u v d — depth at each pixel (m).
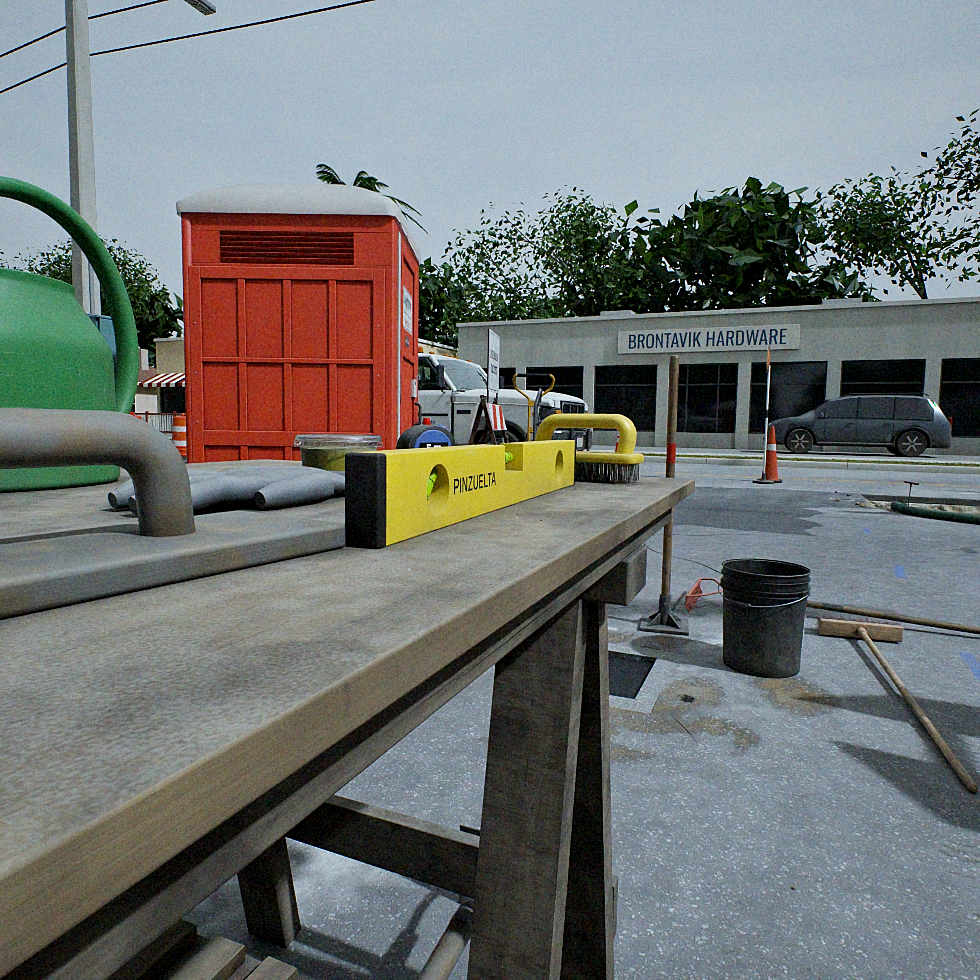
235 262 3.775
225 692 0.167
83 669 0.181
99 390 0.677
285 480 0.523
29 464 0.262
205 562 0.287
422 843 0.961
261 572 0.300
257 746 0.149
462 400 10.304
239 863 0.181
